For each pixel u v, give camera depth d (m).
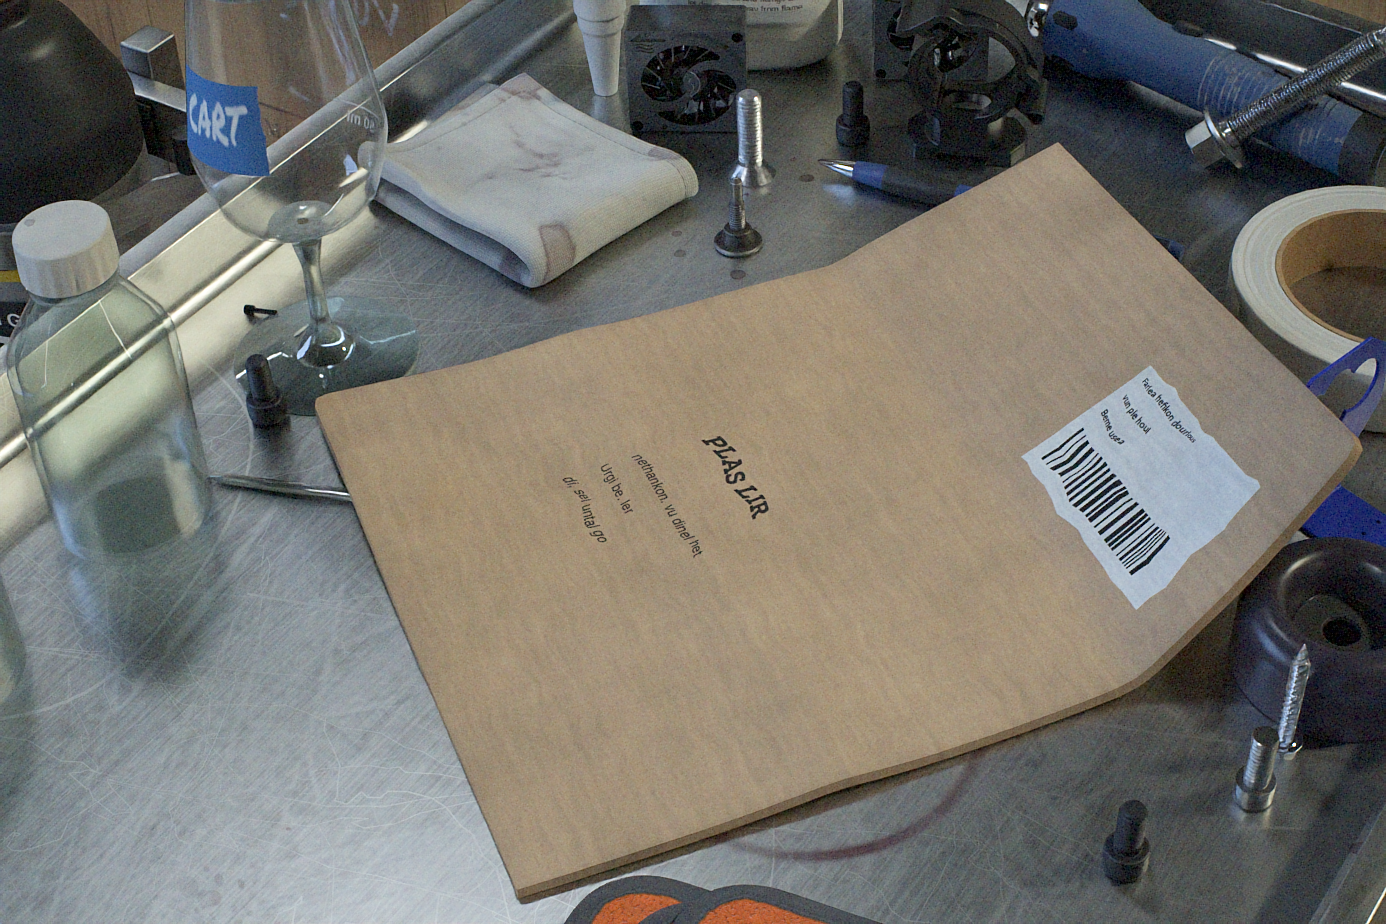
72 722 0.658
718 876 0.602
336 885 0.608
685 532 0.691
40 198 1.224
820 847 0.607
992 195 0.780
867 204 0.820
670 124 0.861
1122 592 0.653
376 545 0.693
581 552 0.690
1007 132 0.839
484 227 0.795
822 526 0.691
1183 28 0.839
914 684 0.641
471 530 0.698
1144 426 0.681
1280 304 0.727
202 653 0.675
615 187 0.808
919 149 0.837
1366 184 0.798
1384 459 0.703
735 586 0.673
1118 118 0.853
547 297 0.792
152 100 1.302
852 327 0.760
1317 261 0.773
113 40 1.677
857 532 0.689
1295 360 0.714
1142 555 0.655
